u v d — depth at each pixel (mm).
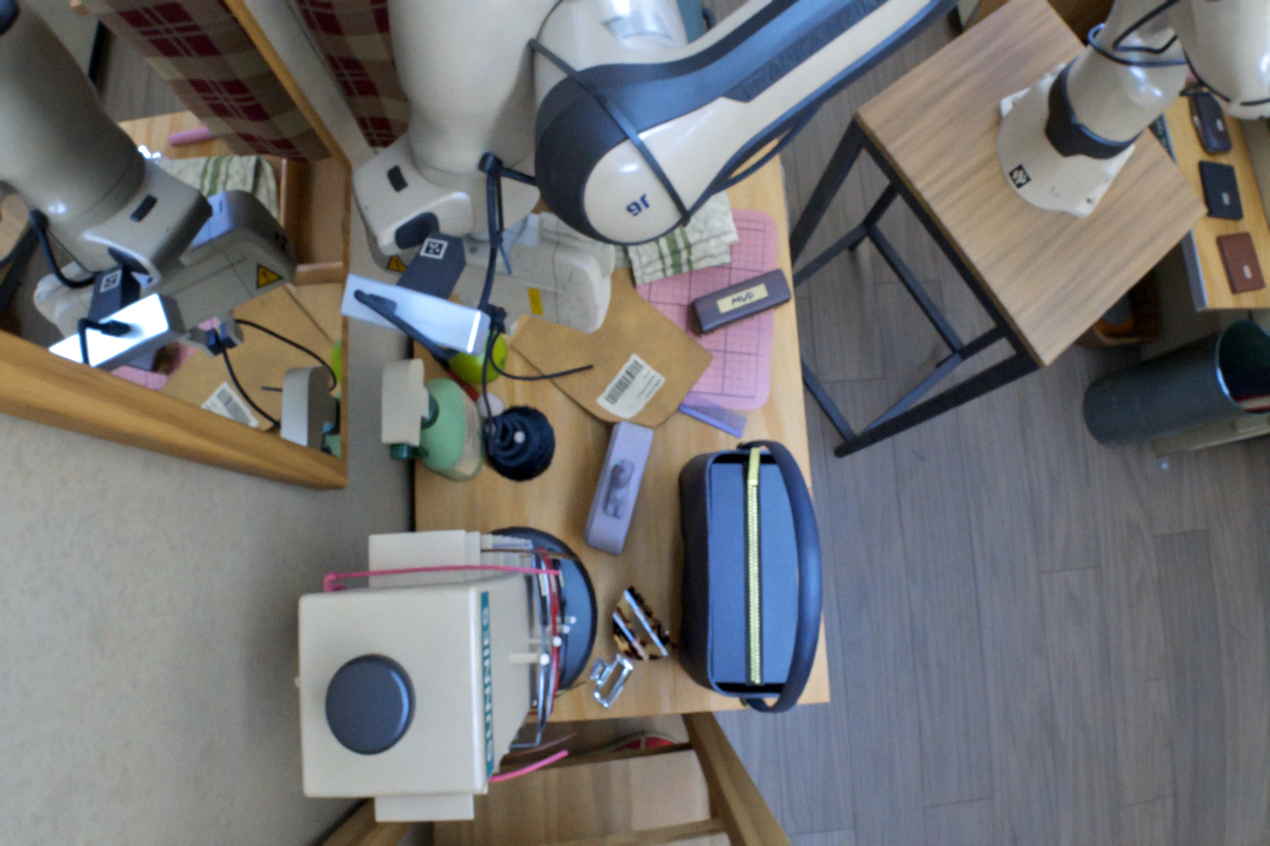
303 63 575
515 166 433
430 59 362
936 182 878
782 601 620
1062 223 870
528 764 805
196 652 390
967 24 1740
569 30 355
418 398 601
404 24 352
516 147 425
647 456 745
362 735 315
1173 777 1583
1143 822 1568
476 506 813
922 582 1661
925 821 1579
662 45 337
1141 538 1672
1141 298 1680
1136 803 1575
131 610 335
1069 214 872
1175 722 1603
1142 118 689
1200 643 1631
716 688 609
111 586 321
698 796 818
